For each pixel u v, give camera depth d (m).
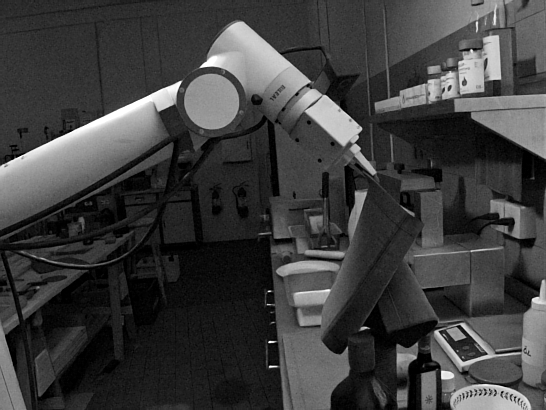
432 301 1.345
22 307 1.943
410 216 0.637
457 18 1.670
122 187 6.874
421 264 1.174
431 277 1.179
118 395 2.779
